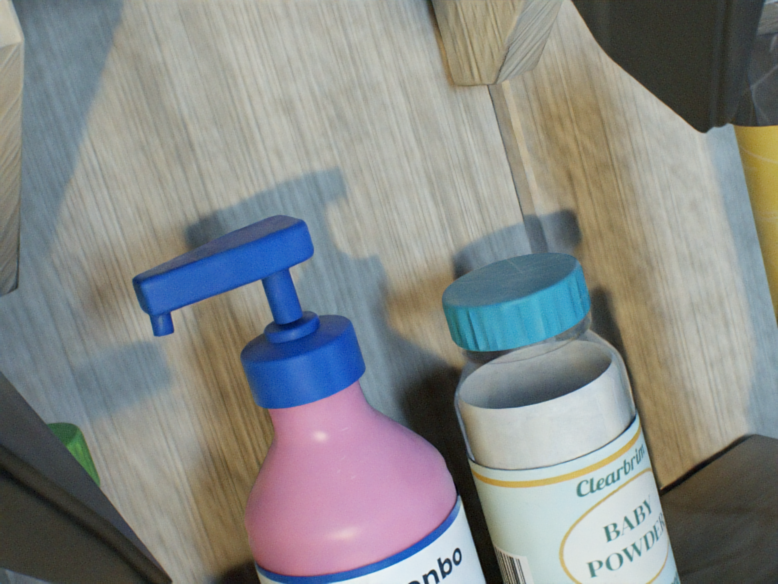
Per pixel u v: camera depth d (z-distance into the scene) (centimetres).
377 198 55.2
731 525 59.6
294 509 43.8
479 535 59.3
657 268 63.5
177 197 50.7
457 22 54.3
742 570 56.2
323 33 53.3
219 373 52.2
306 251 43.3
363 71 54.4
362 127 54.6
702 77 10.5
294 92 52.9
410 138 55.8
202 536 52.4
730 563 56.9
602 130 61.1
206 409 52.0
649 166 62.7
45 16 47.5
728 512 60.7
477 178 57.7
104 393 49.8
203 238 51.4
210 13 50.8
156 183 50.2
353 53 54.1
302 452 44.2
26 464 7.9
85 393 49.4
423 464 44.9
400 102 55.4
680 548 59.1
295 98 52.9
